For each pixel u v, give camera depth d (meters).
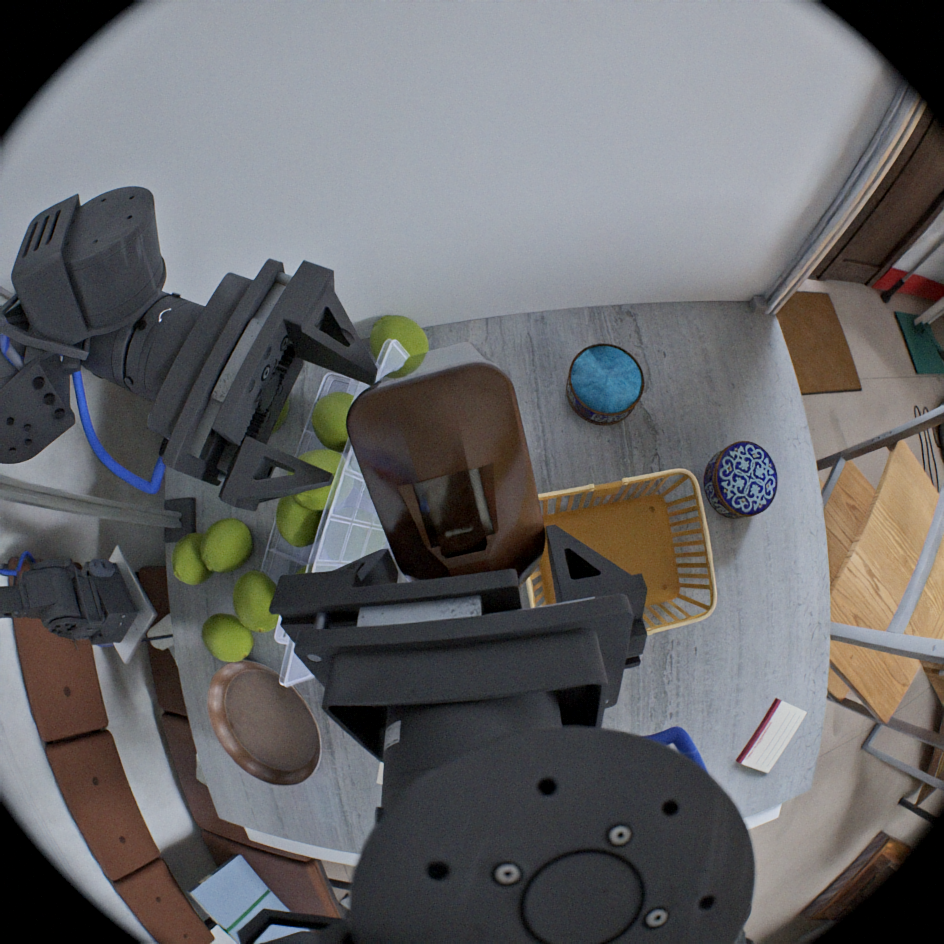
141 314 0.154
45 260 0.090
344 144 0.237
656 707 0.411
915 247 0.807
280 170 0.246
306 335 0.185
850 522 0.822
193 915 0.437
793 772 0.360
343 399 0.448
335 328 0.204
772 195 0.280
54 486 0.638
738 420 0.455
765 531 0.429
